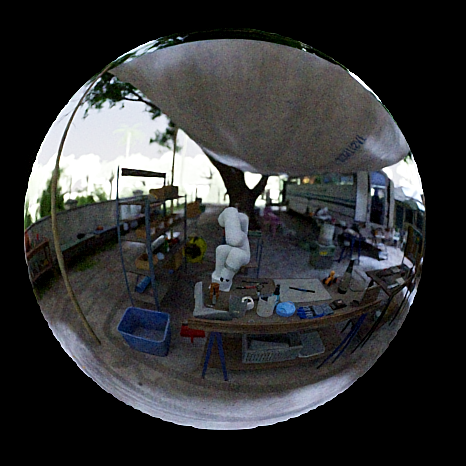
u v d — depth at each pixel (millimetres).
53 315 680
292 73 662
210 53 554
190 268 2994
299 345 930
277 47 393
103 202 3735
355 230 3109
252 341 1102
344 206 4393
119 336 1181
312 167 2495
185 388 775
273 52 474
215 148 3276
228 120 1419
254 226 6017
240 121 1393
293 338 1082
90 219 3252
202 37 1141
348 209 4153
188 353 1218
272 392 724
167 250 2104
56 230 660
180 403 563
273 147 1934
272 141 1733
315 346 977
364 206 3560
